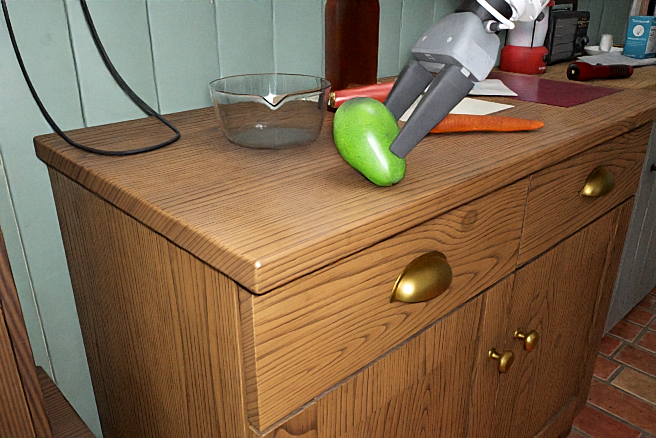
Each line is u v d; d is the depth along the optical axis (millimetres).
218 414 563
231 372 515
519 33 1302
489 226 708
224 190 545
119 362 756
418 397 729
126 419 807
